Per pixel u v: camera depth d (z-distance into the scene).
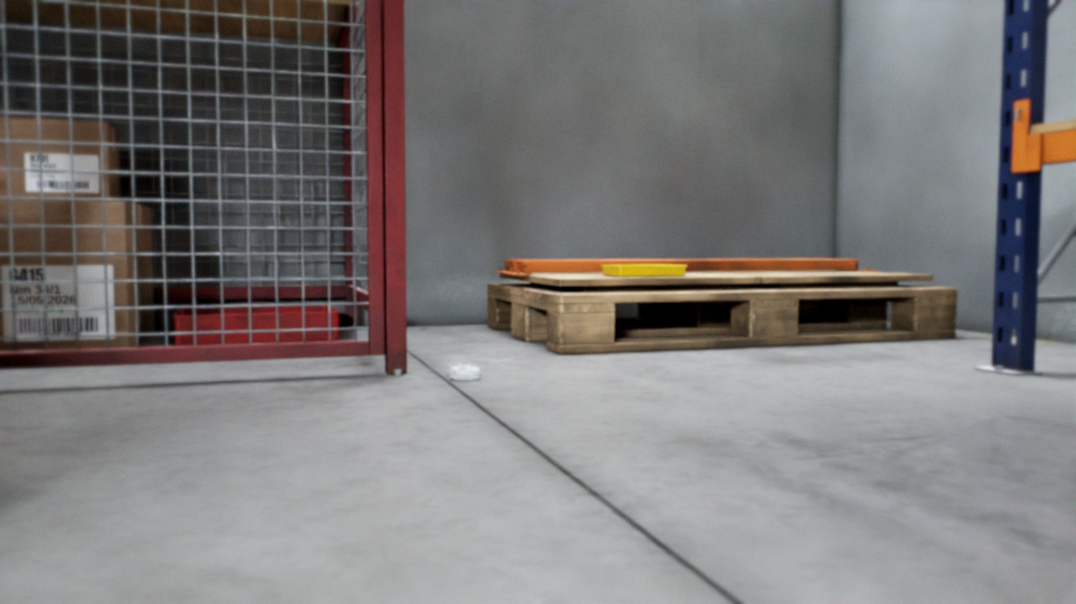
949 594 0.621
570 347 2.010
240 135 2.504
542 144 2.792
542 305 2.121
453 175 2.707
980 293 2.526
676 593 0.622
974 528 0.766
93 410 1.312
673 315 2.756
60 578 0.648
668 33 2.907
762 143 3.046
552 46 2.782
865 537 0.742
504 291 2.464
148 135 2.428
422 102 2.663
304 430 1.171
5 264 1.954
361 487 0.894
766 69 3.033
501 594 0.620
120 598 0.612
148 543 0.725
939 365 1.824
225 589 0.628
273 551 0.706
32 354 1.484
